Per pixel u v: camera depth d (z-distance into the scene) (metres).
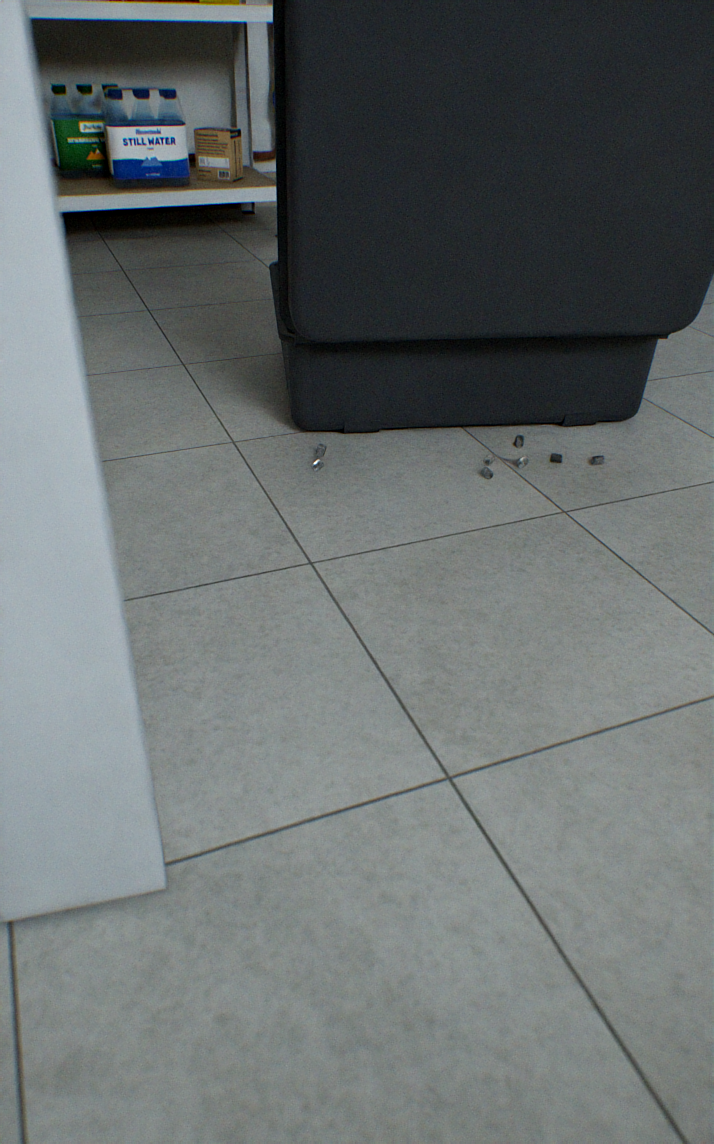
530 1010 0.504
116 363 1.423
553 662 0.779
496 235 0.954
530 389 1.181
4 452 0.373
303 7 0.776
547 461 1.136
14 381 0.358
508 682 0.754
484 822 0.622
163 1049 0.481
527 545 0.953
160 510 1.005
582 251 0.980
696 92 0.868
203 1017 0.497
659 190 0.938
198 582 0.879
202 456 1.130
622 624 0.830
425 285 0.988
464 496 1.048
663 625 0.830
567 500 1.044
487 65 0.828
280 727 0.701
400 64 0.819
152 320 1.626
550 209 0.940
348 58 0.810
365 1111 0.455
